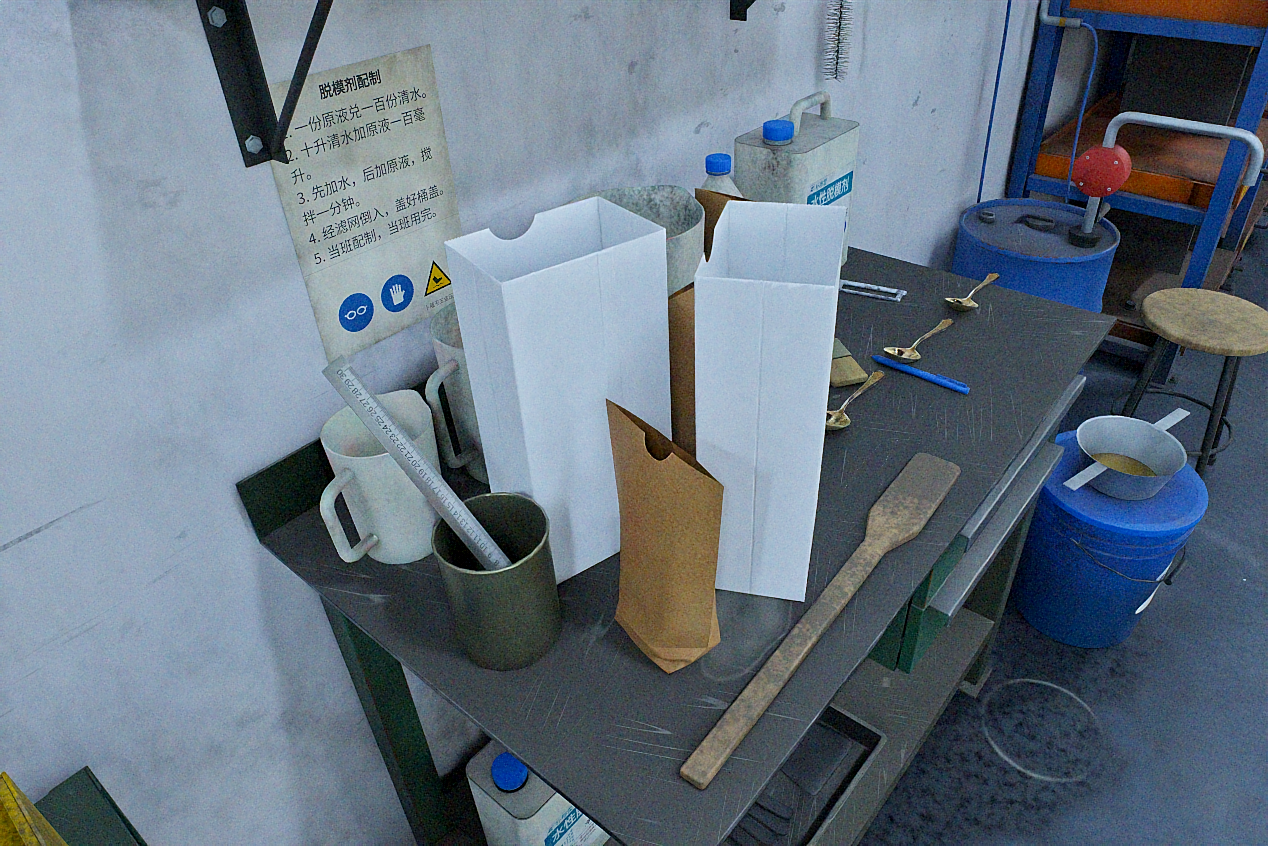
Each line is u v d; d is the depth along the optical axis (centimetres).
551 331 70.3
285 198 82.9
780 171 122.3
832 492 95.1
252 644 98.9
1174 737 156.5
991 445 100.7
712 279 64.6
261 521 92.4
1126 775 150.9
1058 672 170.2
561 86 105.6
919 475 95.0
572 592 84.6
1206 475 217.4
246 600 96.1
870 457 100.0
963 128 214.3
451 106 94.2
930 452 100.2
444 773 138.0
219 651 95.6
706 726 71.3
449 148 96.0
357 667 102.8
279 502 93.3
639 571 72.8
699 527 65.5
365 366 97.7
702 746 68.4
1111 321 123.4
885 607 81.0
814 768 133.4
